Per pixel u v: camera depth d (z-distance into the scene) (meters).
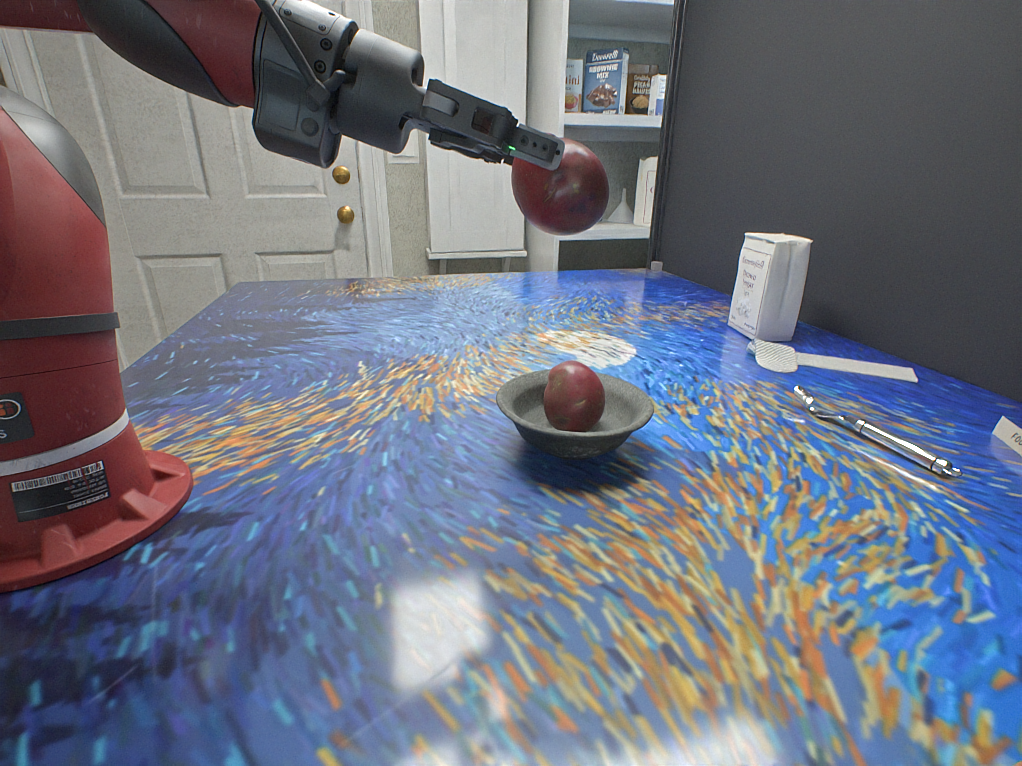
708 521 0.486
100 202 0.459
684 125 1.514
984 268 0.775
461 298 1.320
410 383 0.795
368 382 0.797
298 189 1.896
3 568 0.409
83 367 0.427
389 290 1.402
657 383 0.801
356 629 0.370
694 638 0.364
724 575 0.421
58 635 0.363
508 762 0.287
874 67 0.921
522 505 0.508
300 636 0.364
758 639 0.364
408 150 1.915
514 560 0.436
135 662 0.344
